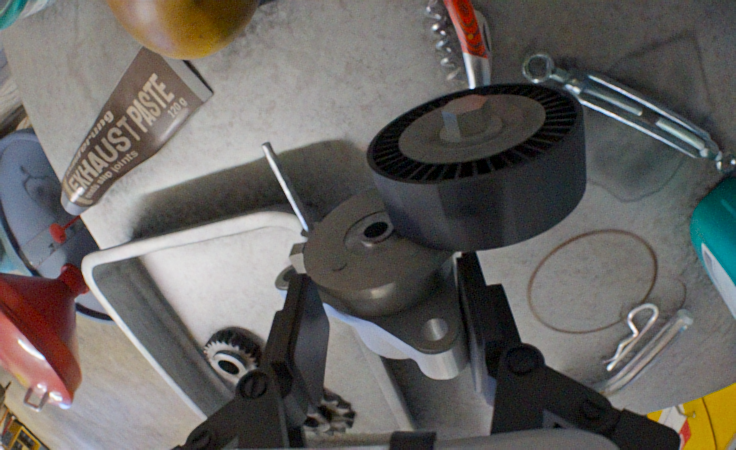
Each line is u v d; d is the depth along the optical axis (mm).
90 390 2503
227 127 228
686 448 680
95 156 225
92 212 285
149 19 137
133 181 261
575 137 103
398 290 121
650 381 295
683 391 299
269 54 201
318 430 368
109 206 278
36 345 400
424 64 193
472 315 108
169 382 330
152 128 231
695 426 653
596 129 195
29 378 452
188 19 142
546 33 174
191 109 221
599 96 177
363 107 210
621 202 214
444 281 139
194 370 353
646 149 195
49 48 212
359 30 188
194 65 209
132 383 2241
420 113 157
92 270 265
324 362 136
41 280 501
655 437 73
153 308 321
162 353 323
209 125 229
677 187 202
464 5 162
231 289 297
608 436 79
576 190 112
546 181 102
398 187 115
